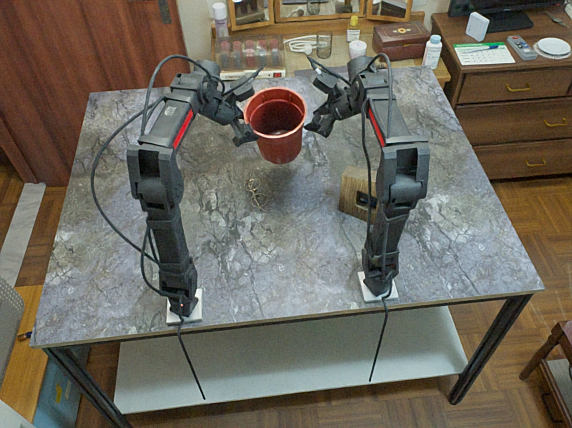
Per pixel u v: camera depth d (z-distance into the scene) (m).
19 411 1.535
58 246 1.360
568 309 2.151
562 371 1.914
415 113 1.699
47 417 1.639
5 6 1.924
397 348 1.804
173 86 1.035
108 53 2.101
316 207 1.434
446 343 1.814
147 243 1.361
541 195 2.575
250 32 2.220
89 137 1.649
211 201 1.456
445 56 2.159
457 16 2.111
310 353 1.798
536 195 2.575
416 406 1.897
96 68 2.150
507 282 1.261
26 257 2.380
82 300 1.250
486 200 1.439
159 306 1.234
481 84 2.040
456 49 2.055
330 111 1.184
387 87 1.031
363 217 1.388
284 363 1.775
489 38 2.104
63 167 2.570
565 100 2.150
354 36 2.151
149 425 1.870
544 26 2.154
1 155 2.722
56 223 2.513
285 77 1.848
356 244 1.346
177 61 2.151
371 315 1.891
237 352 1.805
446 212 1.413
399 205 0.973
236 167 1.546
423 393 1.928
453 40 2.100
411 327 1.857
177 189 0.957
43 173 2.592
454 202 1.437
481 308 2.160
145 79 2.208
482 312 2.148
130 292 1.262
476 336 2.077
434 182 1.489
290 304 1.231
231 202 1.452
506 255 1.314
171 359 1.793
